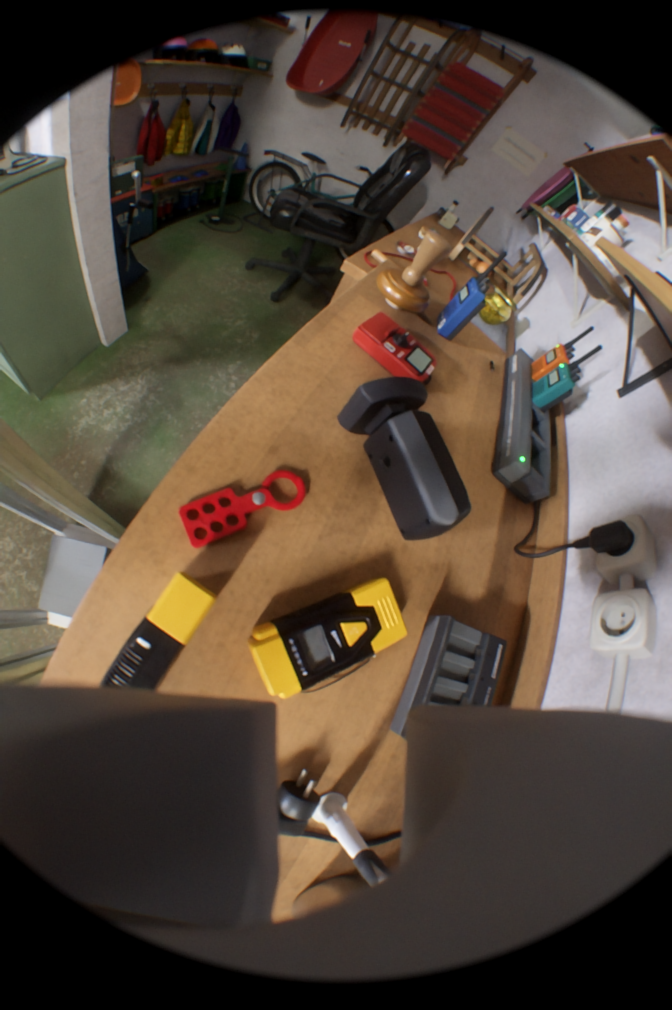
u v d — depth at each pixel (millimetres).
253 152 1478
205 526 230
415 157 836
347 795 203
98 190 495
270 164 1389
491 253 1192
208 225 1607
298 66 719
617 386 391
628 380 369
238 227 1710
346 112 986
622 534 234
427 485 249
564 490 402
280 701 217
